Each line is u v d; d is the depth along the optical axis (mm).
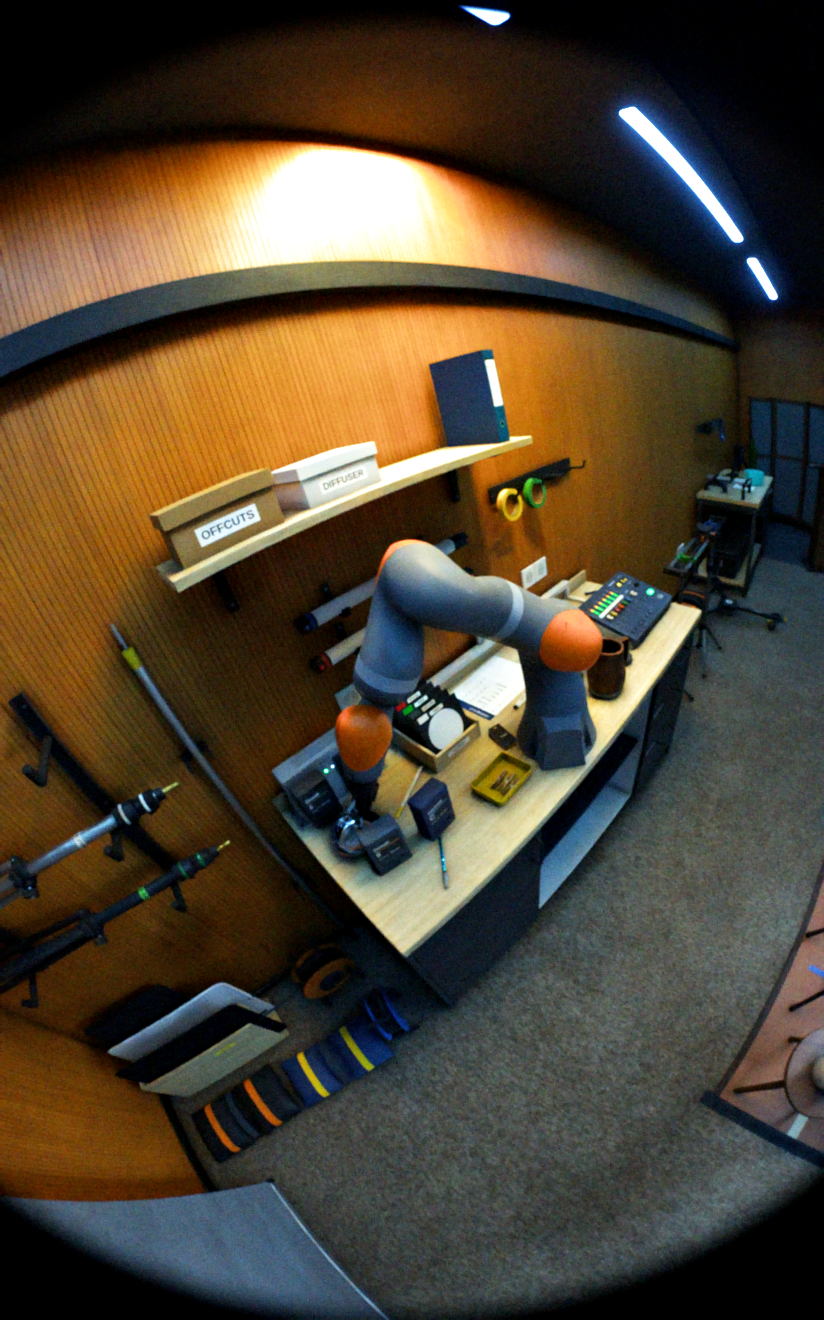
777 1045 742
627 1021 1076
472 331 1091
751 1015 887
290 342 805
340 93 382
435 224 855
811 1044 538
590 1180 627
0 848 717
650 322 1752
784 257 1213
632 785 1736
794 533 3602
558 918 1513
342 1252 520
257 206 591
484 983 1371
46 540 651
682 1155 583
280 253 685
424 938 833
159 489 767
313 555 1054
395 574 732
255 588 987
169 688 924
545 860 1643
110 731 856
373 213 746
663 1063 895
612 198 988
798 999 832
